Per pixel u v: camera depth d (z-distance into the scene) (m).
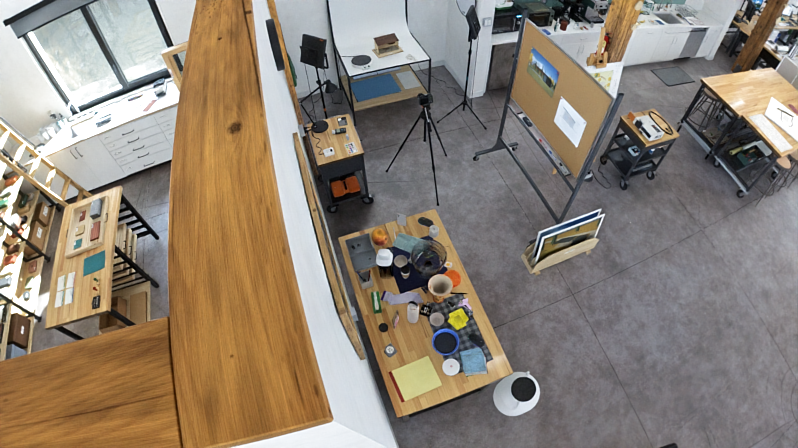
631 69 5.902
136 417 0.336
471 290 2.714
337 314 1.276
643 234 3.982
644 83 5.673
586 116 2.826
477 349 2.460
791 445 2.439
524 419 2.962
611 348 3.271
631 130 3.847
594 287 3.643
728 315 3.345
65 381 0.350
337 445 0.744
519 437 2.875
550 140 3.428
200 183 0.524
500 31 4.762
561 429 2.886
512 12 4.620
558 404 3.015
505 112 4.093
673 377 3.045
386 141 4.833
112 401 0.344
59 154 3.799
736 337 3.194
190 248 0.462
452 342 2.495
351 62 4.439
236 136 0.578
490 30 4.486
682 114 5.239
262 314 0.412
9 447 0.291
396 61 4.506
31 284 3.485
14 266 3.234
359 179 4.226
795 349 3.011
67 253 2.856
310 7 4.373
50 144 3.812
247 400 0.357
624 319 3.427
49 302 2.587
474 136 4.867
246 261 0.451
